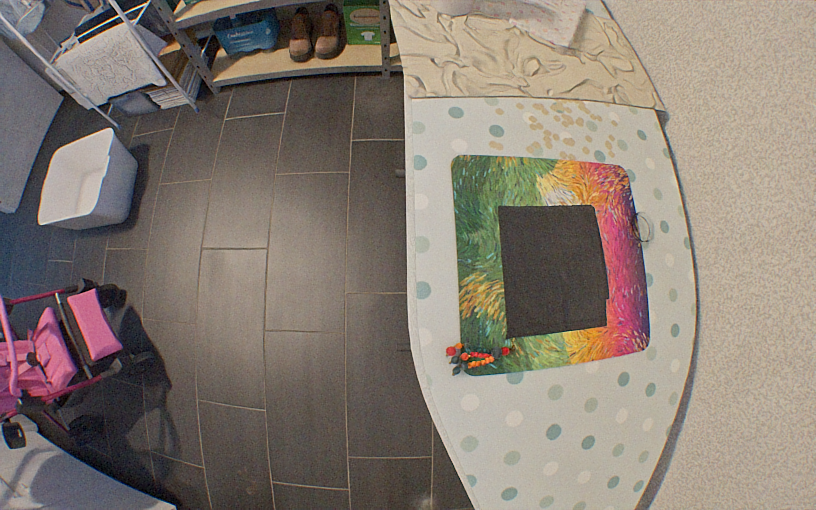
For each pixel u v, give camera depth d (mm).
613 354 290
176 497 940
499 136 346
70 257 1172
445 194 328
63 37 977
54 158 1036
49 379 655
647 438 268
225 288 1168
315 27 1366
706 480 235
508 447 272
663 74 376
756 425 186
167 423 1027
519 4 391
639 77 380
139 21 912
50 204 1033
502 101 357
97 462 931
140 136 1327
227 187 1262
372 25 1214
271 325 1142
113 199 1094
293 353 1121
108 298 1060
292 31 1238
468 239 316
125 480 928
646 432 270
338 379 1104
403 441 1055
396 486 1010
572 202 327
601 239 319
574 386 286
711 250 321
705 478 239
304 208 1245
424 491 1006
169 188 1260
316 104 1356
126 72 981
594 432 273
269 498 977
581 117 357
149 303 1142
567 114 357
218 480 982
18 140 1102
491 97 358
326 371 1109
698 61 291
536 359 290
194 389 1071
